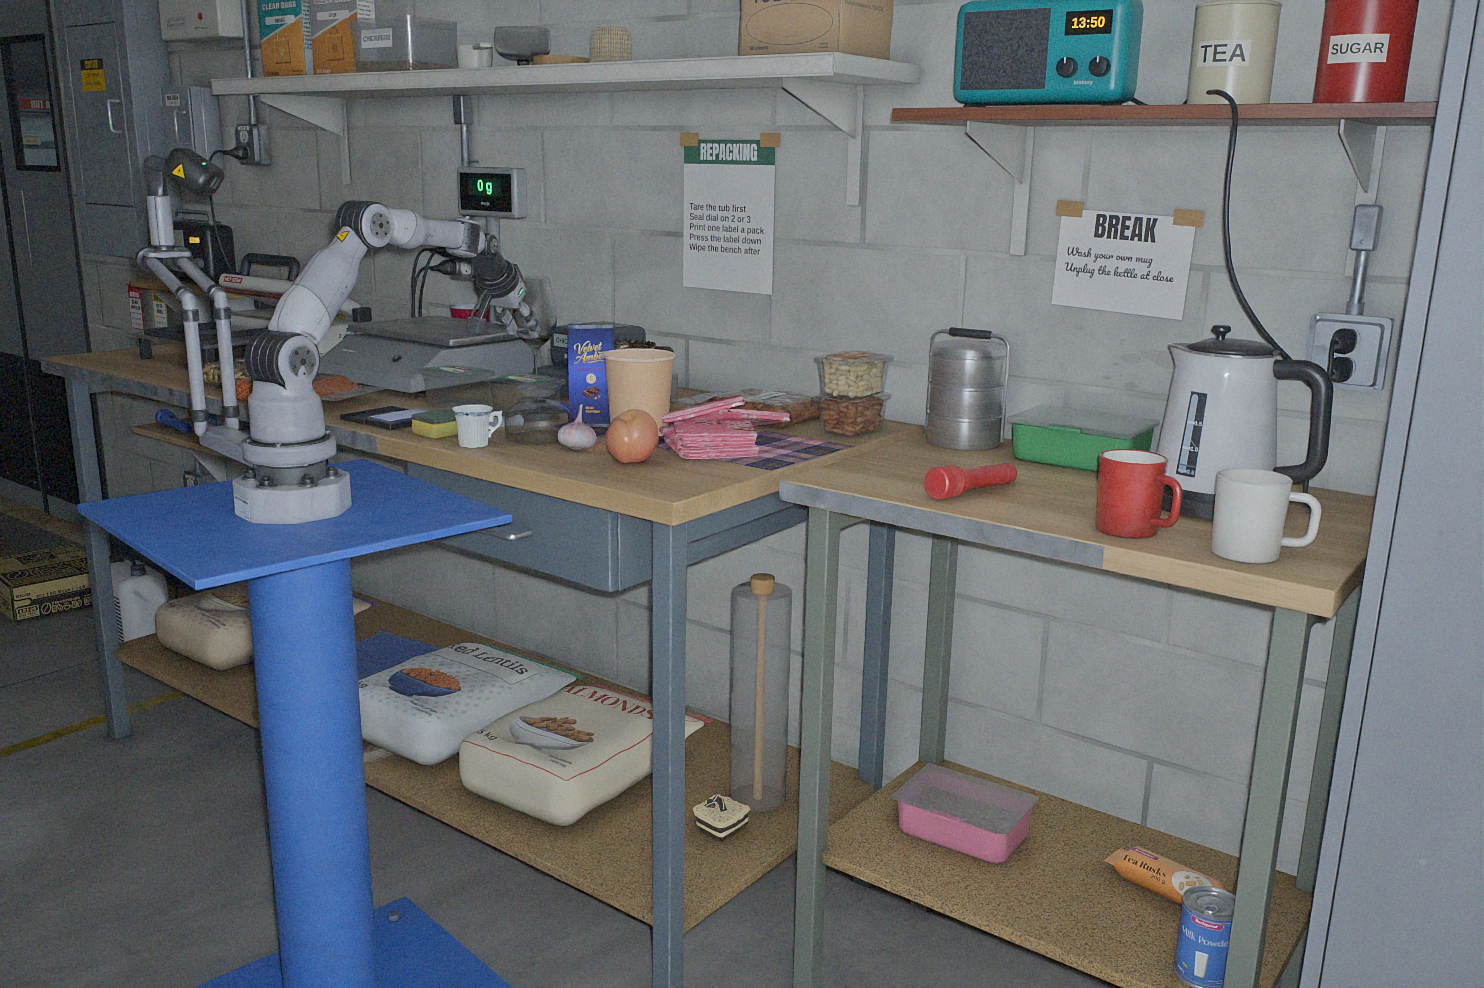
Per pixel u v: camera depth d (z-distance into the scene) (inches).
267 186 125.73
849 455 76.82
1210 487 62.47
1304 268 68.08
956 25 77.57
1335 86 59.29
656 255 96.17
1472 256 47.75
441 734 89.76
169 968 81.36
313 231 122.49
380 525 63.44
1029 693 83.73
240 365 92.88
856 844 75.95
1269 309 69.60
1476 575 49.83
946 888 71.50
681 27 90.46
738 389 93.84
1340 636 68.01
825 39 73.90
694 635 101.68
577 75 83.70
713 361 94.78
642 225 96.44
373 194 115.70
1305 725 72.92
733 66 75.87
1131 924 68.44
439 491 70.17
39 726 115.19
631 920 87.56
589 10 95.44
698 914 74.06
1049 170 75.76
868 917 88.49
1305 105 57.92
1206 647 75.63
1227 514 55.54
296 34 108.50
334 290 64.61
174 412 146.01
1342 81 58.99
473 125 105.73
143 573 130.70
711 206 91.88
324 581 65.23
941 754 86.67
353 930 70.89
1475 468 49.10
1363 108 56.49
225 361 68.31
